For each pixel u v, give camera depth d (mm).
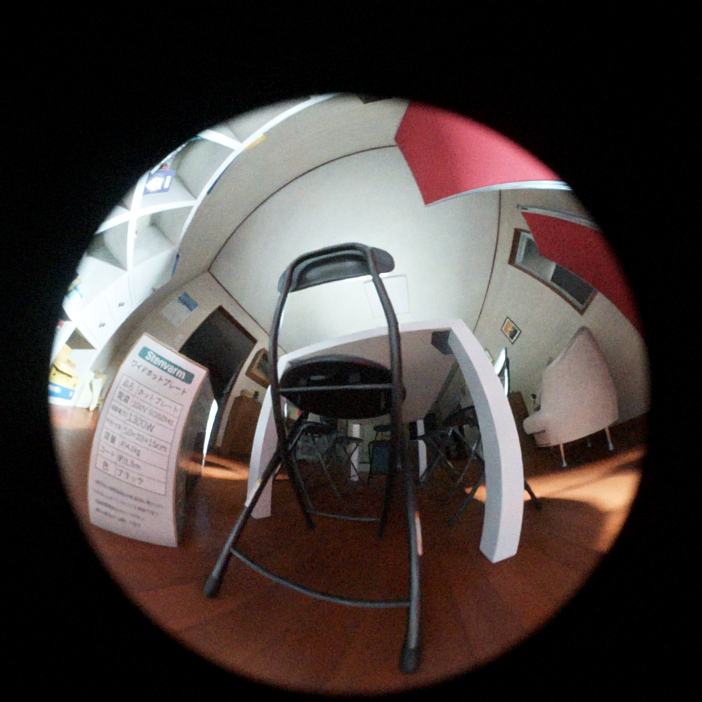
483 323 1366
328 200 403
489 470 163
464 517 243
